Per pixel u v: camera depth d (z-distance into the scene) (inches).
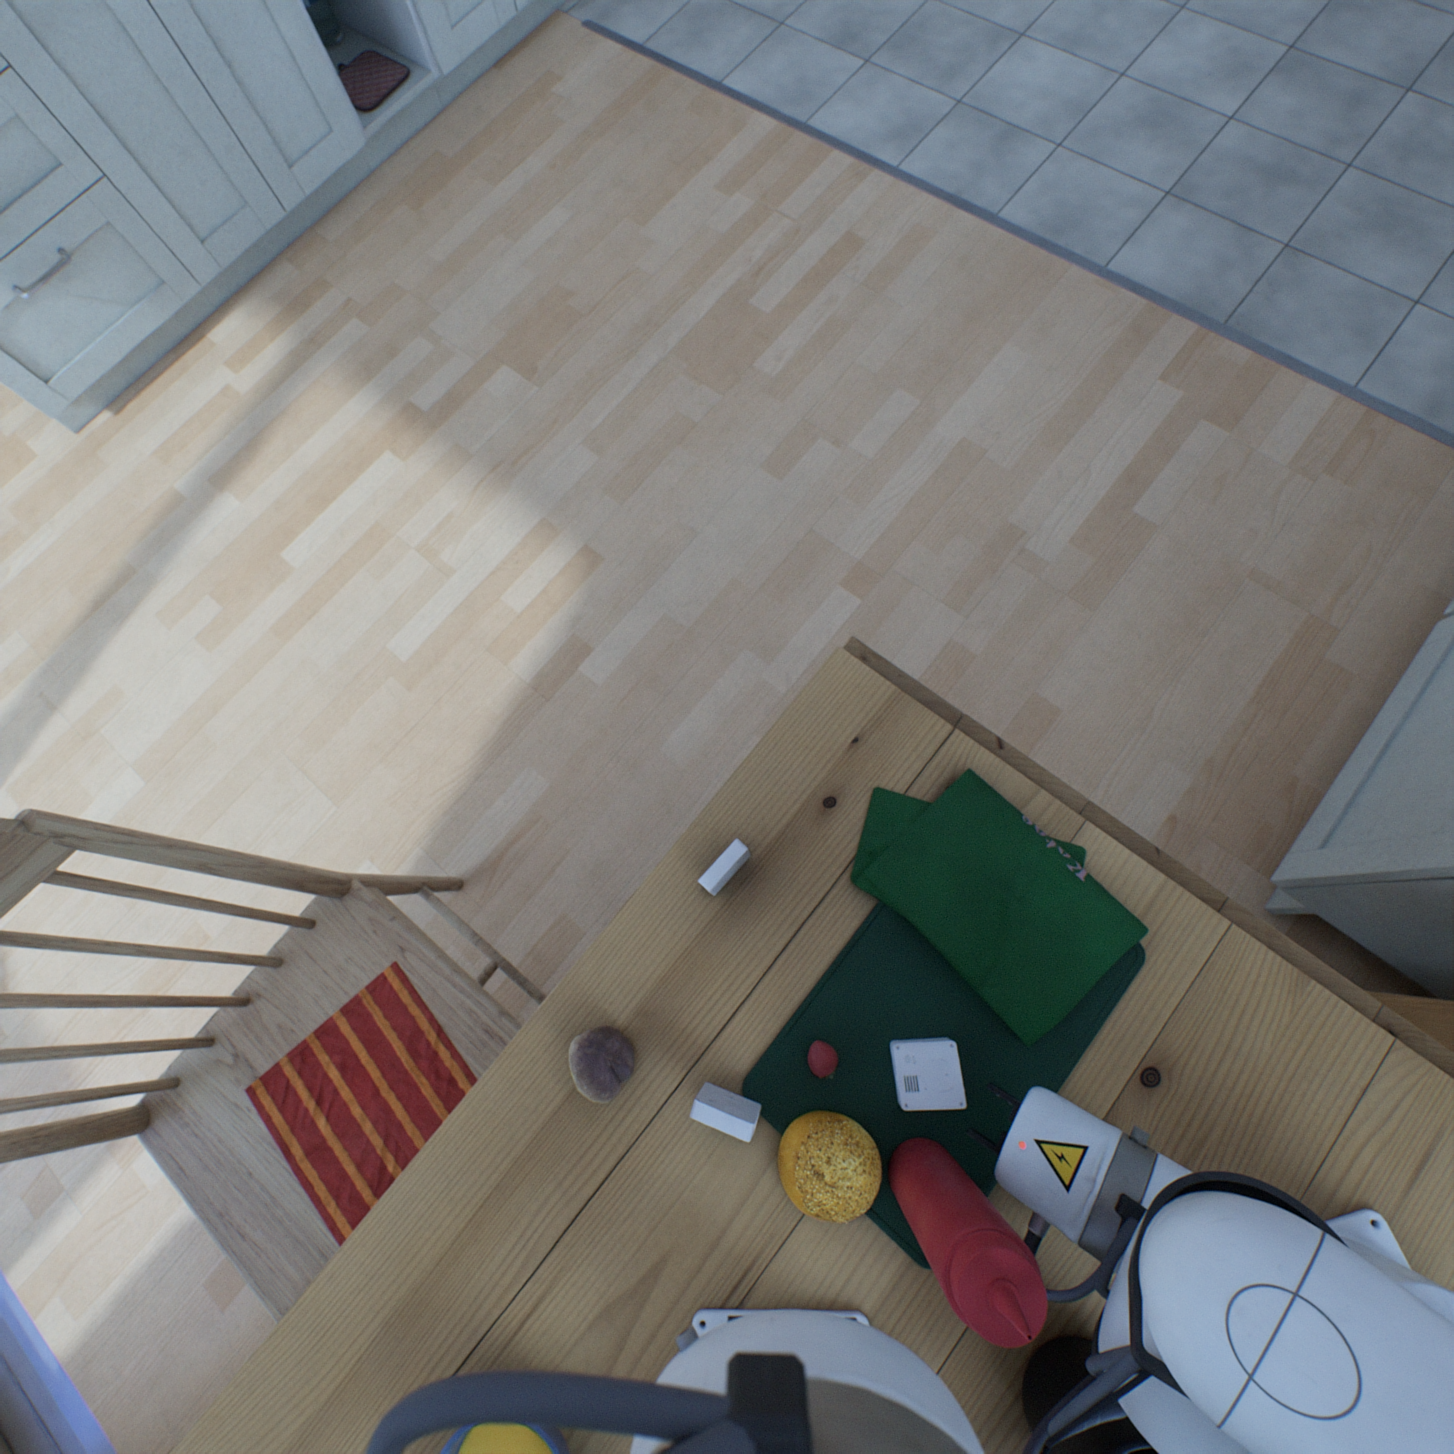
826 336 65.21
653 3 80.73
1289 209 64.17
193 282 68.41
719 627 57.99
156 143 60.32
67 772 60.10
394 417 67.46
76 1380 47.11
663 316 67.74
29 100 53.01
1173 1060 20.69
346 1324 20.84
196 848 27.72
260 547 64.72
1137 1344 11.18
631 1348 19.99
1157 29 72.00
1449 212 62.42
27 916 56.76
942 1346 19.31
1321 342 60.01
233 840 56.88
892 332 64.61
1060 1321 19.21
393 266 73.06
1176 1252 9.89
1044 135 69.48
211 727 59.97
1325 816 44.51
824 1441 3.92
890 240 67.66
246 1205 32.68
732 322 66.73
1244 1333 8.91
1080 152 68.43
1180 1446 11.91
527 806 55.28
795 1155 19.89
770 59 76.28
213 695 60.82
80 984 54.75
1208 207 65.11
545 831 54.58
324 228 75.63
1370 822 40.94
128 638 63.32
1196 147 67.22
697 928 23.06
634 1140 21.50
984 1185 20.19
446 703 58.46
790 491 60.95
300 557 63.98
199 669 61.69
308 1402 20.38
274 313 72.83
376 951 35.42
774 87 75.01
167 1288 48.14
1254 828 49.65
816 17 77.43
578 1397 3.91
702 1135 21.34
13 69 51.84
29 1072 53.21
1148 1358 11.03
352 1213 32.12
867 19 76.56
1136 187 66.57
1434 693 44.00
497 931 52.77
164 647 62.68
